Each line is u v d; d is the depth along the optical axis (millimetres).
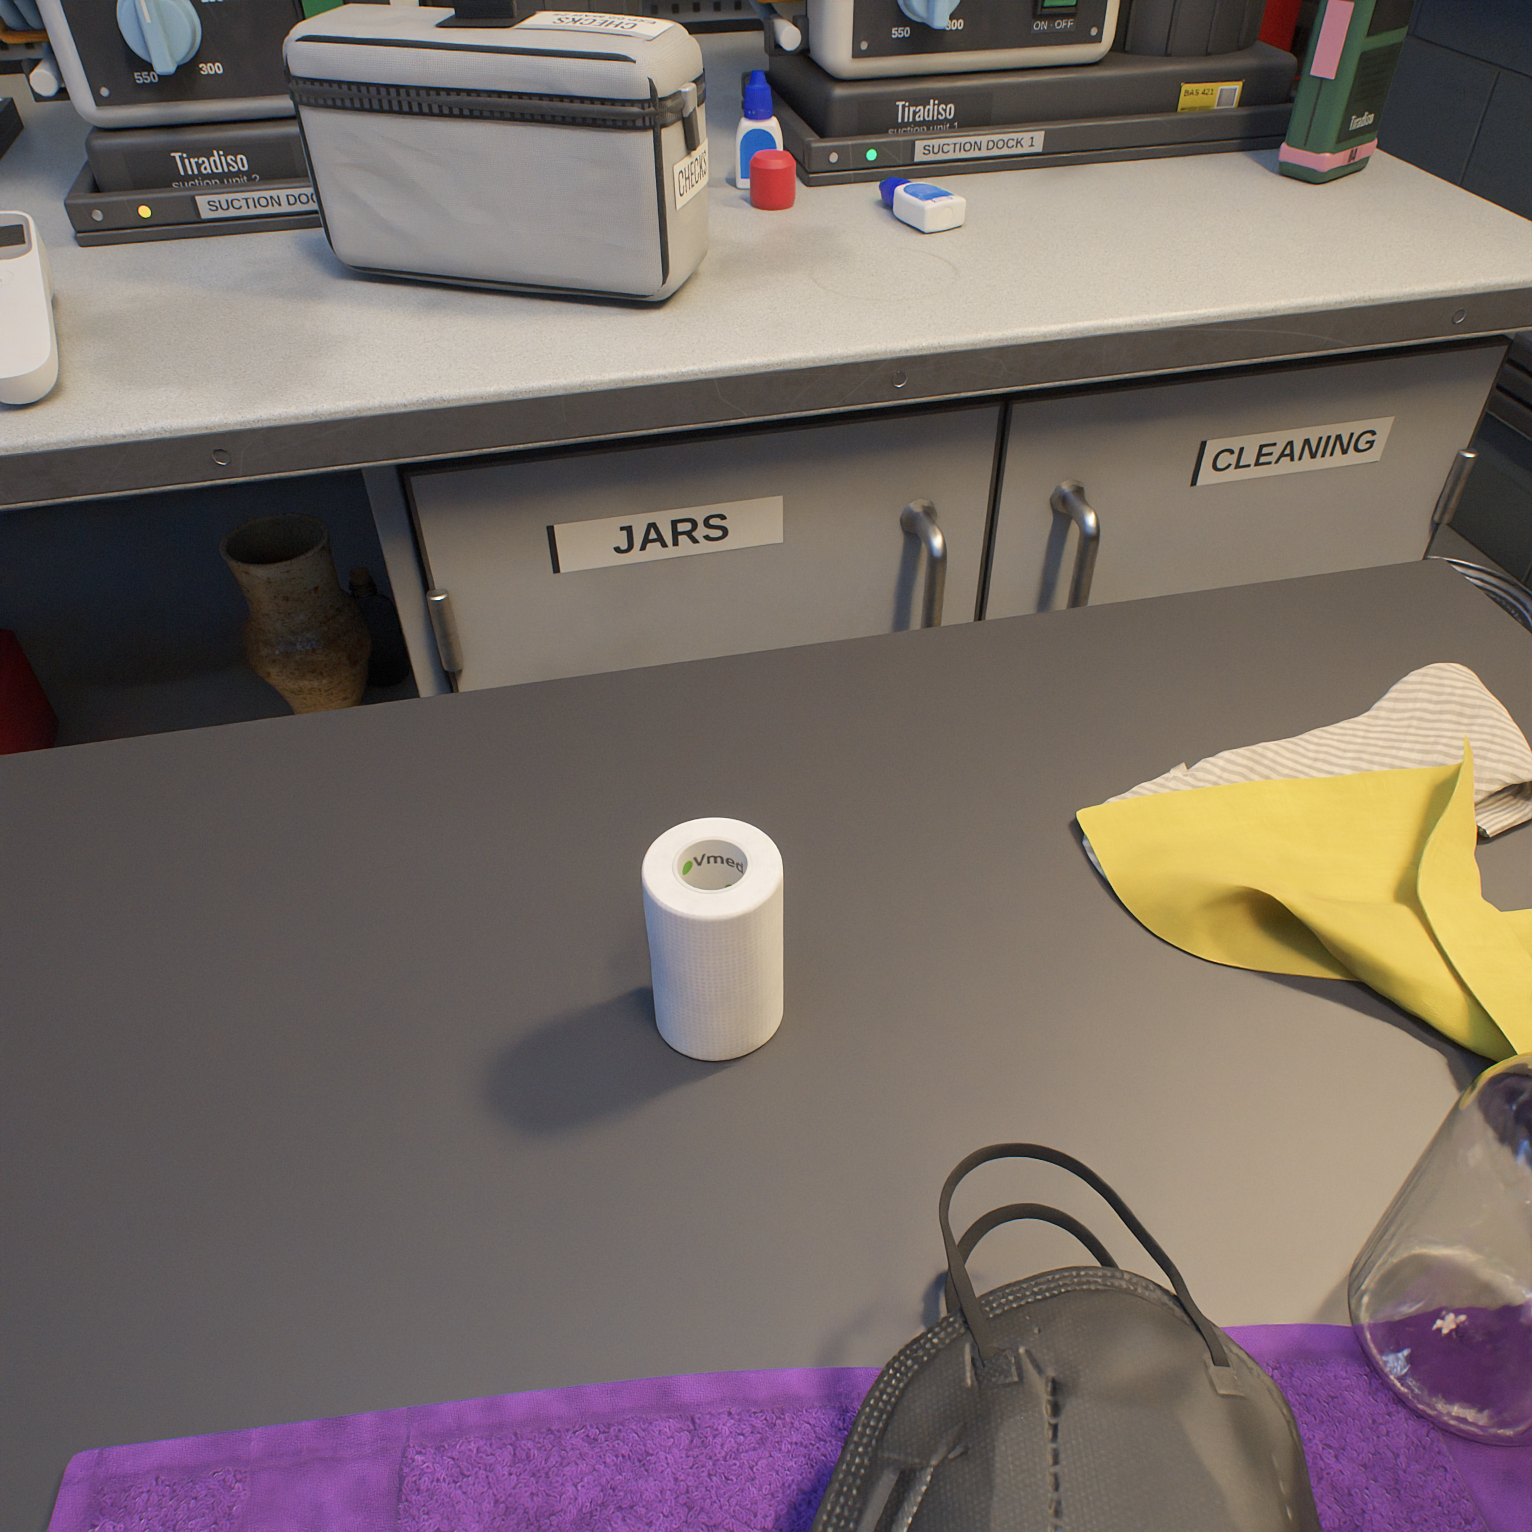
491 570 666
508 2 577
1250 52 826
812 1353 346
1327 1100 406
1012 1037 425
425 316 627
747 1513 312
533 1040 425
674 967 388
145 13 626
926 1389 294
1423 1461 321
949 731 548
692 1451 323
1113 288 653
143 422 540
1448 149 2054
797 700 564
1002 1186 384
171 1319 353
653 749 539
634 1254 367
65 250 699
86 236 698
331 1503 314
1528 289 671
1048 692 568
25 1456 326
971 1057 419
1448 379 743
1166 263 681
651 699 565
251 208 709
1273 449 744
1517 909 469
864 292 650
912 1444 284
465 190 605
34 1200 381
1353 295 648
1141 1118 401
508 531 653
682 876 394
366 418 559
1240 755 523
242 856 491
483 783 523
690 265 630
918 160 785
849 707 560
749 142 758
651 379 581
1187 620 611
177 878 482
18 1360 345
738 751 538
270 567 835
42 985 443
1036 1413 280
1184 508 757
